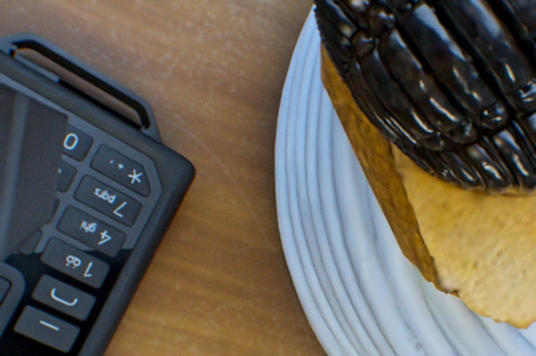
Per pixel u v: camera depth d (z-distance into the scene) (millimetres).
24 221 69
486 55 106
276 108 208
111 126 175
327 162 168
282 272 211
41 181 69
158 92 194
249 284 207
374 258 167
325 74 151
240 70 203
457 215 138
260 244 208
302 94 179
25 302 169
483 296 143
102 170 175
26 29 179
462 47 107
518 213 140
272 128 208
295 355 214
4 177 62
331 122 168
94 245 175
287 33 208
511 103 111
